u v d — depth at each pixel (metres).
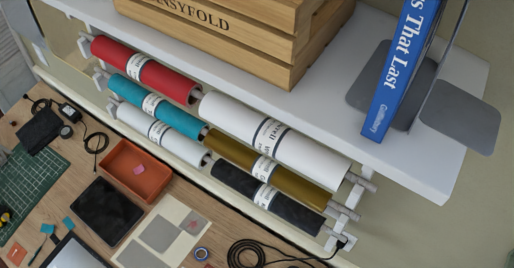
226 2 0.355
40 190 1.359
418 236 0.821
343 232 1.013
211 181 1.323
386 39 0.451
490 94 0.465
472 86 0.410
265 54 0.387
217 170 0.973
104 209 1.312
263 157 0.840
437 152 0.360
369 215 0.883
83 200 1.331
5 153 1.459
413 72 0.317
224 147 0.859
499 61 0.422
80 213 1.301
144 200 1.292
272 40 0.357
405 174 0.348
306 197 0.791
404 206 0.774
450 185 0.339
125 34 0.470
